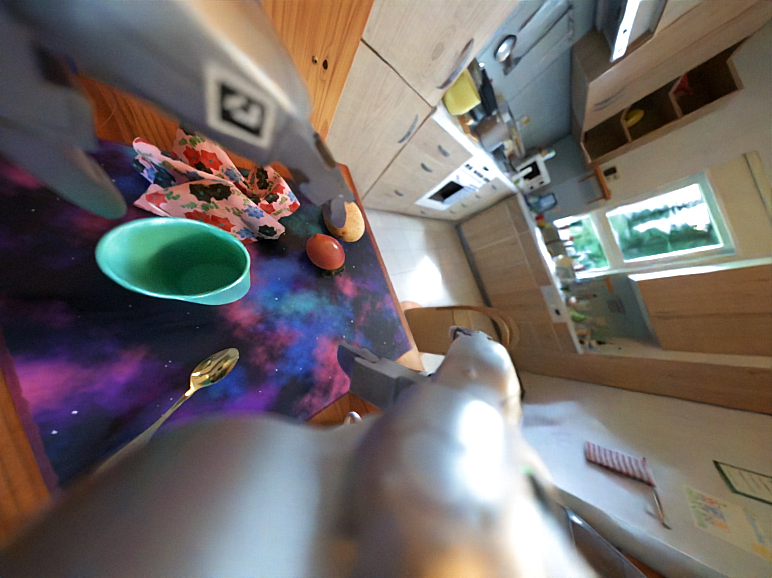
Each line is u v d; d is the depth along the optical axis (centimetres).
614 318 209.6
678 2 75.6
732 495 100.7
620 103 130.4
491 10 50.1
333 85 23.4
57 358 12.5
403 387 9.7
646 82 116.6
